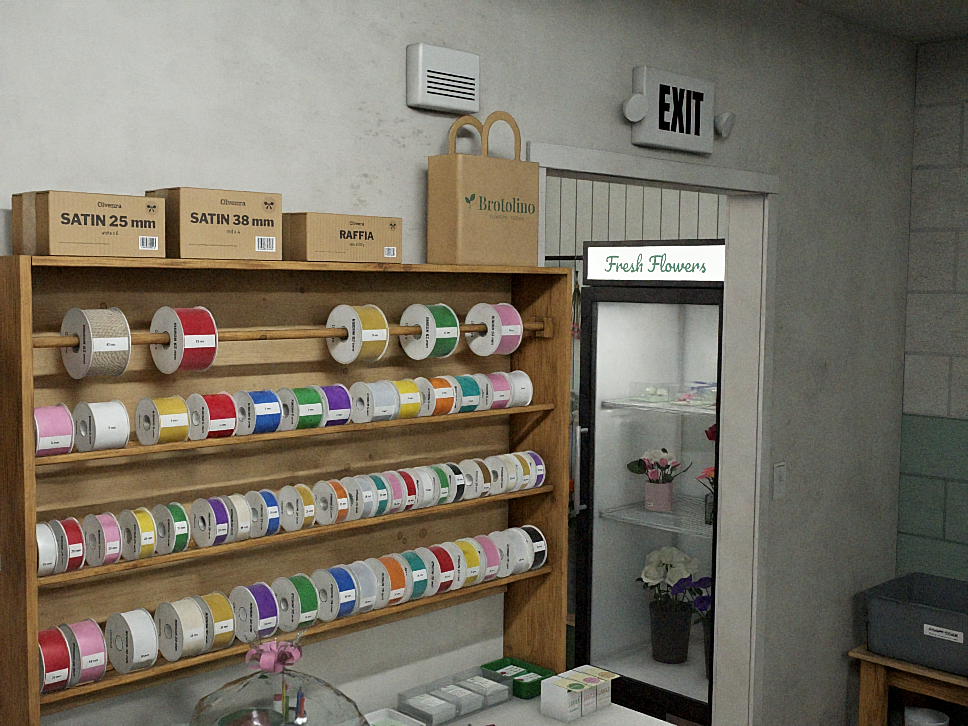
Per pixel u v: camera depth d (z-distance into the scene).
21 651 1.727
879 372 4.036
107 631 1.925
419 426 2.477
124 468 1.991
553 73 2.732
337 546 2.338
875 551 4.103
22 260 1.668
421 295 2.457
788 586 3.679
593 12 2.822
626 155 2.924
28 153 1.854
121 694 2.015
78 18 1.898
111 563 1.867
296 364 2.236
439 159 2.365
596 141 2.861
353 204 2.331
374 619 2.421
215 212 1.914
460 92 2.453
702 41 3.154
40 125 1.865
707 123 3.119
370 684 2.445
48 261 1.696
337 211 2.303
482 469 2.435
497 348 2.436
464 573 2.398
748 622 3.534
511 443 2.678
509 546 2.511
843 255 3.797
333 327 2.208
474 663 2.669
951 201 4.017
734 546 3.558
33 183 1.863
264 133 2.169
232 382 2.136
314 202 2.262
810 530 3.758
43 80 1.863
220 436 1.981
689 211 4.817
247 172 2.148
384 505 2.238
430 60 2.388
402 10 2.390
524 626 2.676
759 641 3.542
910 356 4.151
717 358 3.918
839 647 3.954
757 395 3.473
